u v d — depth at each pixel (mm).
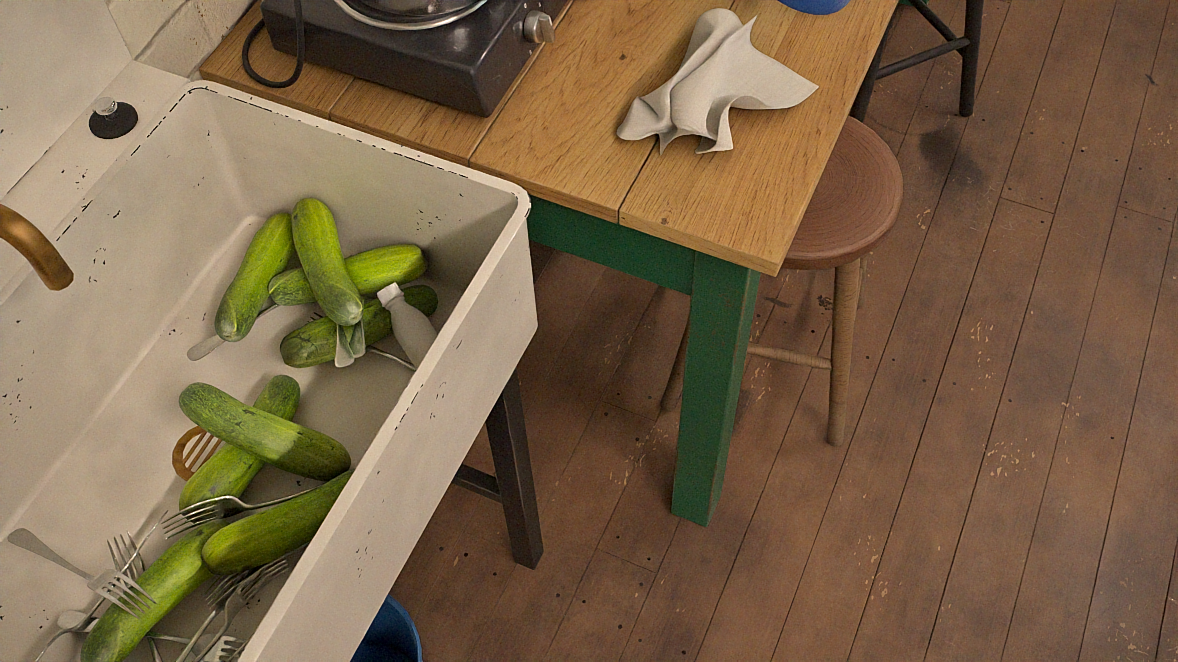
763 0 1291
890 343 1920
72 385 1097
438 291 1215
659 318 1958
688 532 1743
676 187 1144
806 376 1888
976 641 1641
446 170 1045
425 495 1037
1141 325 1928
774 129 1183
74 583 1045
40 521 1080
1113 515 1742
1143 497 1757
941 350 1910
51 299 1029
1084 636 1641
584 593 1693
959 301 1963
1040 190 2093
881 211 1490
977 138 2166
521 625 1669
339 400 1145
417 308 1163
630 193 1141
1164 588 1678
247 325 1152
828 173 1529
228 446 1073
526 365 1912
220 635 991
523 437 1397
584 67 1240
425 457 1002
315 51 1218
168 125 1098
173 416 1139
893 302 1965
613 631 1661
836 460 1803
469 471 1558
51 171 1054
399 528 1002
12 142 1023
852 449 1813
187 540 1020
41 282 1009
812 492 1774
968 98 2152
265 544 1008
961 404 1853
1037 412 1842
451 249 1154
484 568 1718
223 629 994
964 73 2108
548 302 1981
